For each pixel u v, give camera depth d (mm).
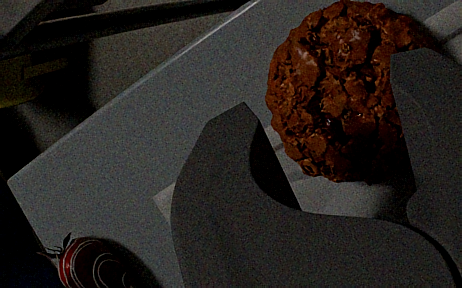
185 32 1229
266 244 103
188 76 249
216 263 105
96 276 288
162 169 275
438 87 122
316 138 202
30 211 345
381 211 223
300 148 211
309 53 194
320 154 205
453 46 188
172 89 256
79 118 1487
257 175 132
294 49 199
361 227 96
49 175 322
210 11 583
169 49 1266
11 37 306
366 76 187
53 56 1415
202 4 563
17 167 1707
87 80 1425
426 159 133
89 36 405
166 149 270
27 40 342
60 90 1489
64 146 307
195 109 253
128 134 279
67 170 312
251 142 138
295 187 240
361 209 228
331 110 196
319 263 93
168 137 267
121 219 303
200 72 245
